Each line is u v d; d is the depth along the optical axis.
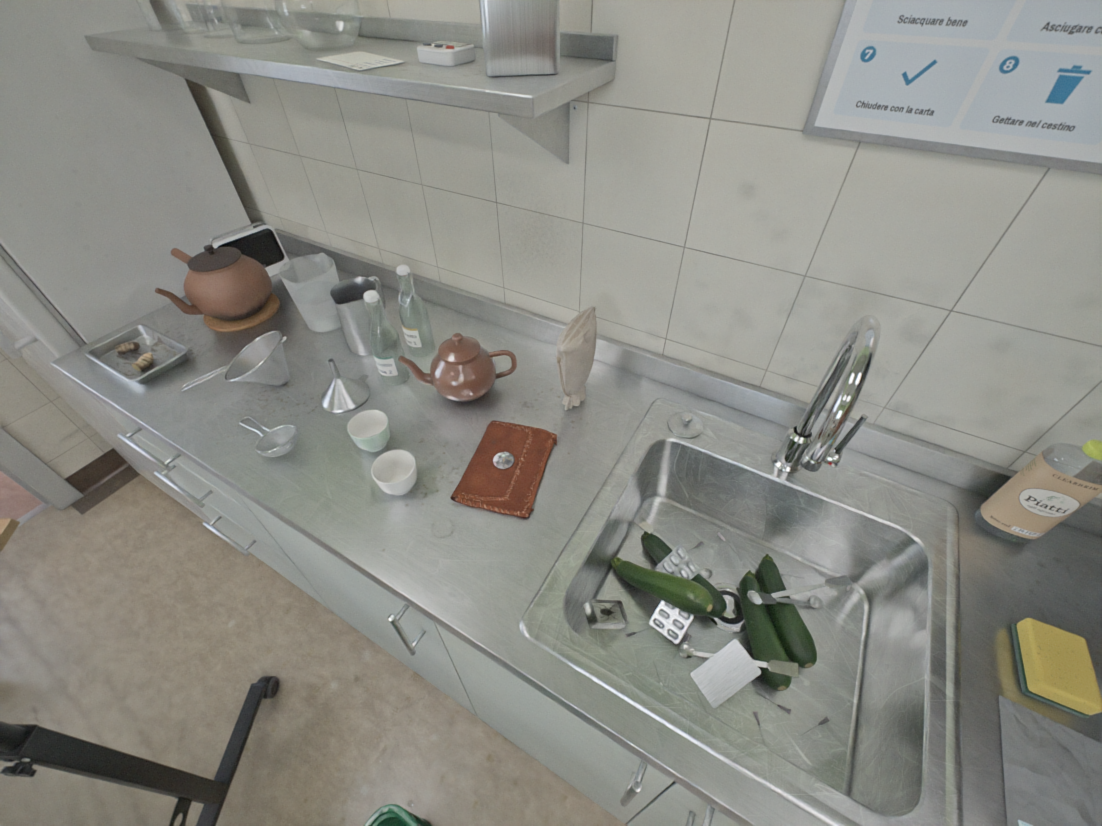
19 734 0.746
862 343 0.559
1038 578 0.723
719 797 0.548
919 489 0.838
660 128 0.746
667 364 1.000
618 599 0.880
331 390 0.985
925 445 0.830
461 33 0.800
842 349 0.690
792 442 0.825
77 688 1.446
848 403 0.550
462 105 0.627
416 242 1.190
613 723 0.600
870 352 0.551
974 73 0.538
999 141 0.561
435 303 1.270
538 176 0.905
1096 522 0.758
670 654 0.813
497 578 0.734
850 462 0.881
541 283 1.065
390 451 0.841
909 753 0.597
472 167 0.968
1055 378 0.685
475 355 0.938
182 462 1.160
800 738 0.727
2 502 1.923
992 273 0.647
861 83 0.591
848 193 0.674
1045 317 0.647
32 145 0.995
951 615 0.683
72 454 1.865
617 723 0.600
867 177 0.652
